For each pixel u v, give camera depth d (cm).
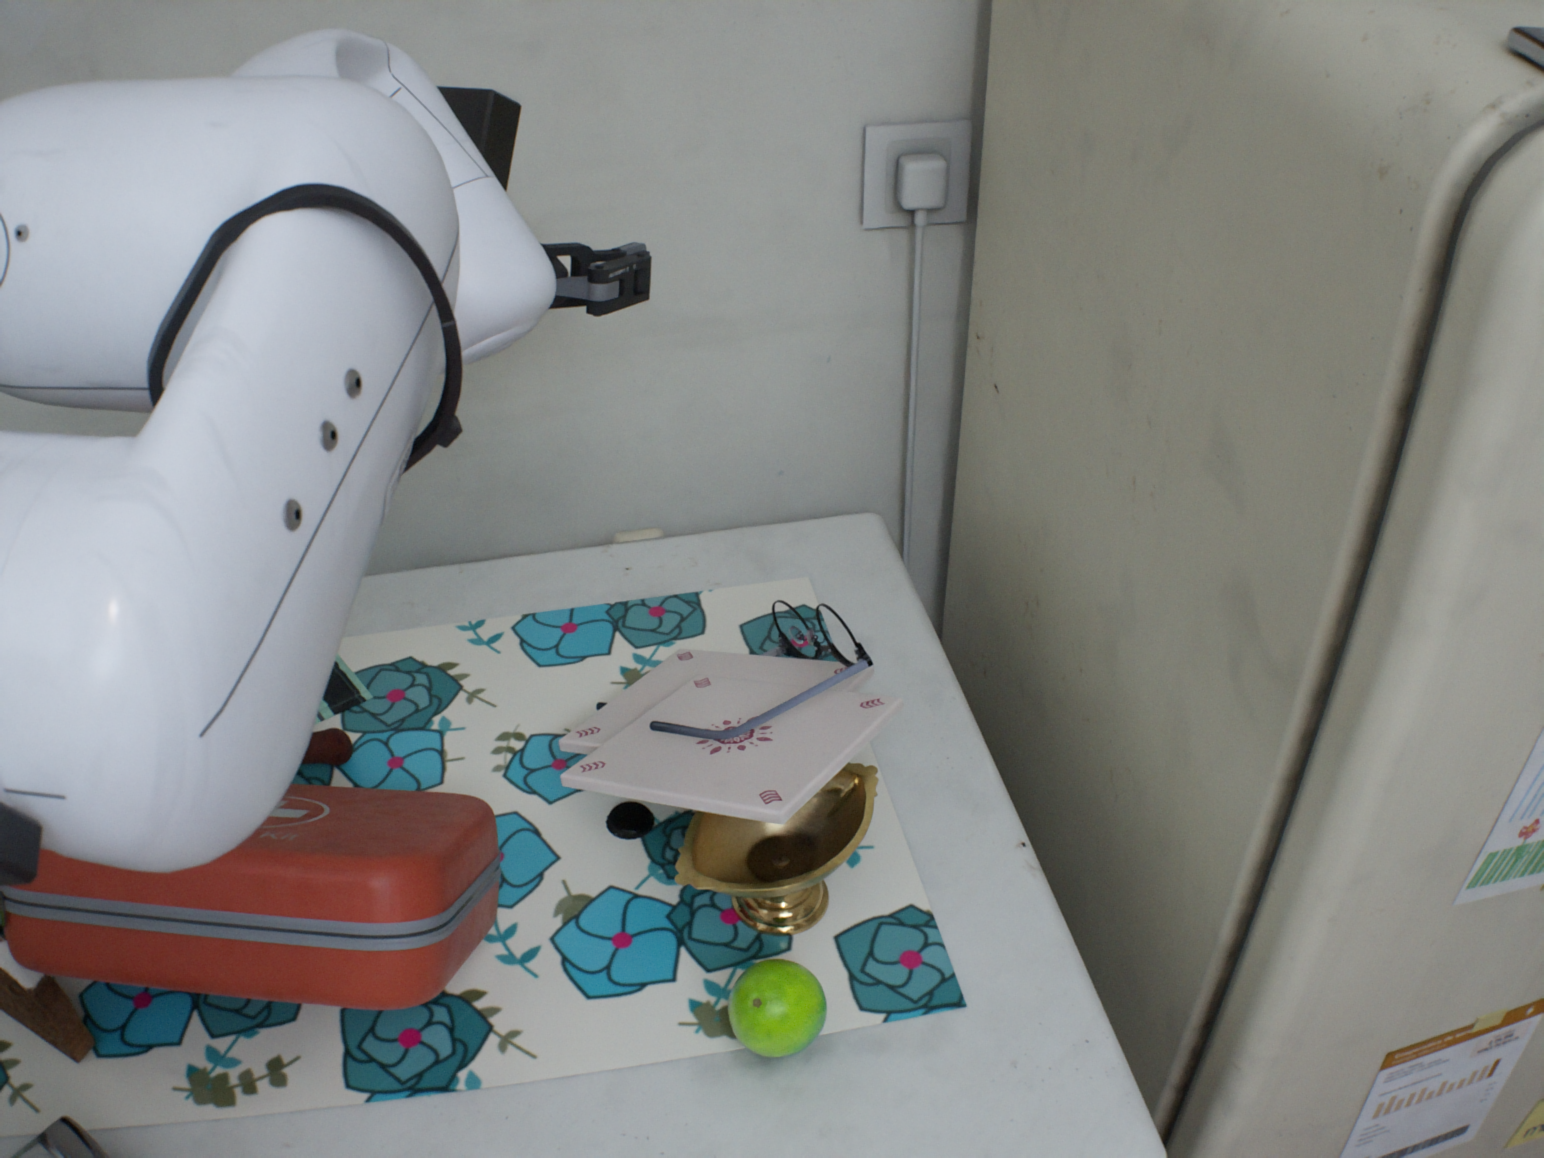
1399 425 60.6
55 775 23.8
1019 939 85.8
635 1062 78.7
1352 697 65.5
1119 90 81.2
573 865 90.1
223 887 68.8
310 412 28.1
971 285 119.0
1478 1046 87.2
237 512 25.9
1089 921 104.4
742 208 110.5
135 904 68.8
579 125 103.6
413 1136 74.6
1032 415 103.6
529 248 58.6
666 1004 81.9
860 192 111.8
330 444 28.6
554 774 96.3
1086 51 84.7
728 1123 75.8
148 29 91.7
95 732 23.6
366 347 30.1
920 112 108.6
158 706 24.1
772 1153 74.4
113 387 32.6
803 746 85.8
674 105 104.3
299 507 27.4
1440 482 56.8
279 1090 76.3
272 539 26.8
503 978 83.1
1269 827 76.3
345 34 52.1
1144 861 92.9
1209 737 81.4
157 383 30.5
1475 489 55.9
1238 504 74.7
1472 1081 90.5
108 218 30.2
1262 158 66.8
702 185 108.7
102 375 32.2
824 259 114.7
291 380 27.7
